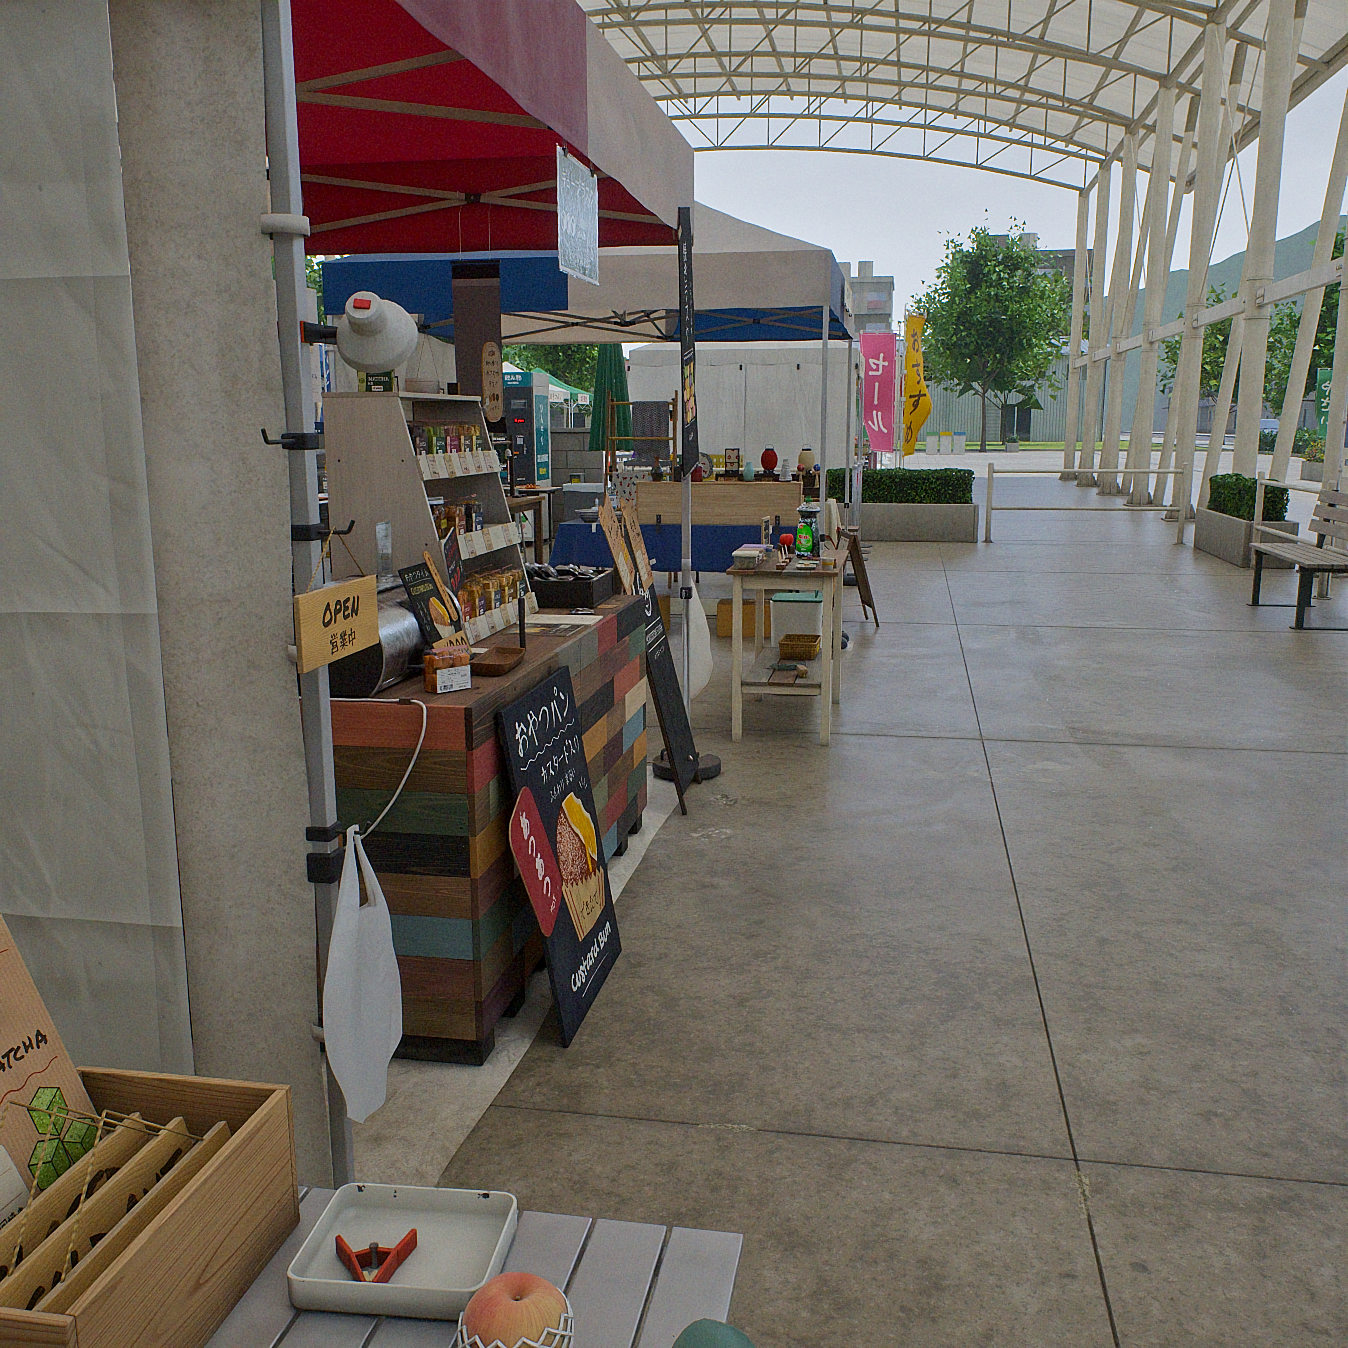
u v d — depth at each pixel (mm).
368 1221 1106
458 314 4647
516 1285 924
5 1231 927
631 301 7386
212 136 1606
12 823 1781
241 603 1722
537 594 3785
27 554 1693
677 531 7693
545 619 3534
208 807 1776
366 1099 1819
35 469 1667
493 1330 888
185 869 1798
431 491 3701
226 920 1806
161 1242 899
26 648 1720
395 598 2716
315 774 1765
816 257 7161
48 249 1605
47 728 1739
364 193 4657
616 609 3759
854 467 12141
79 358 1626
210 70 1593
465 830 2514
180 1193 933
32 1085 1045
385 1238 1083
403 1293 983
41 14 1549
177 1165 1010
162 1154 1045
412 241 4657
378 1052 1842
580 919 2908
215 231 1628
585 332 10510
